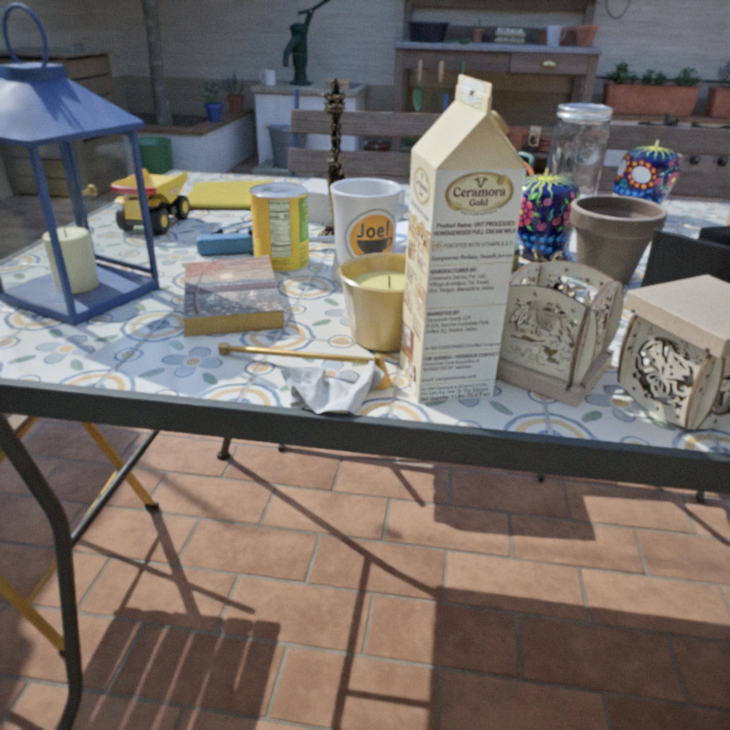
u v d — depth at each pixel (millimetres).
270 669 1127
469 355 544
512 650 1170
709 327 480
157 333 668
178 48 4747
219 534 1411
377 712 1062
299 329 683
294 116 1603
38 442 1691
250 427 553
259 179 1270
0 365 602
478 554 1378
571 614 1243
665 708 1079
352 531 1428
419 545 1398
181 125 4521
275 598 1262
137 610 1230
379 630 1202
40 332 664
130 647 1161
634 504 1527
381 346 634
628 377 572
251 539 1400
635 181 1041
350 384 580
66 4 4149
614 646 1182
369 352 641
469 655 1159
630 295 538
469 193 470
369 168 1601
